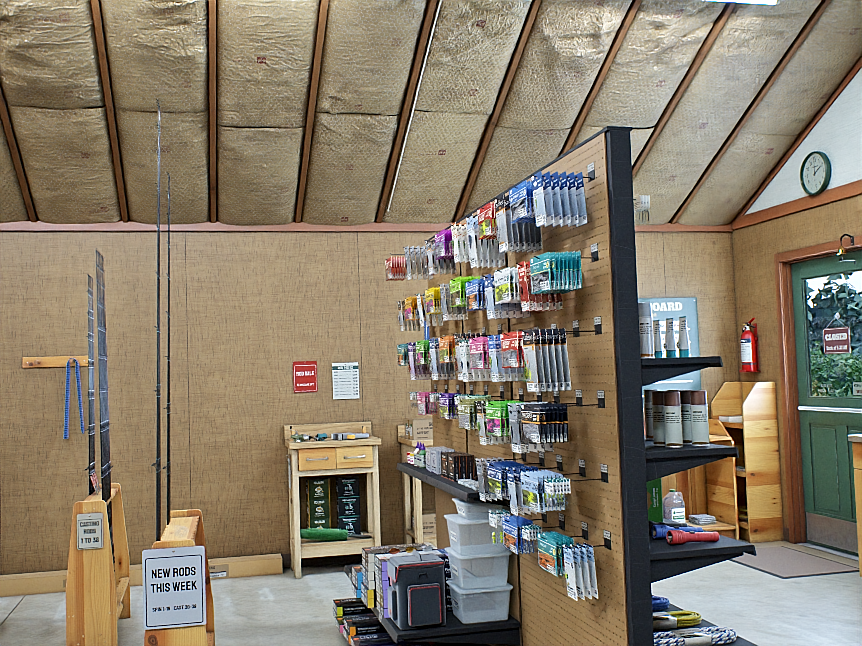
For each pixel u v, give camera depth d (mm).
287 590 5927
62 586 6103
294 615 5300
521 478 3111
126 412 6435
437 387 4981
